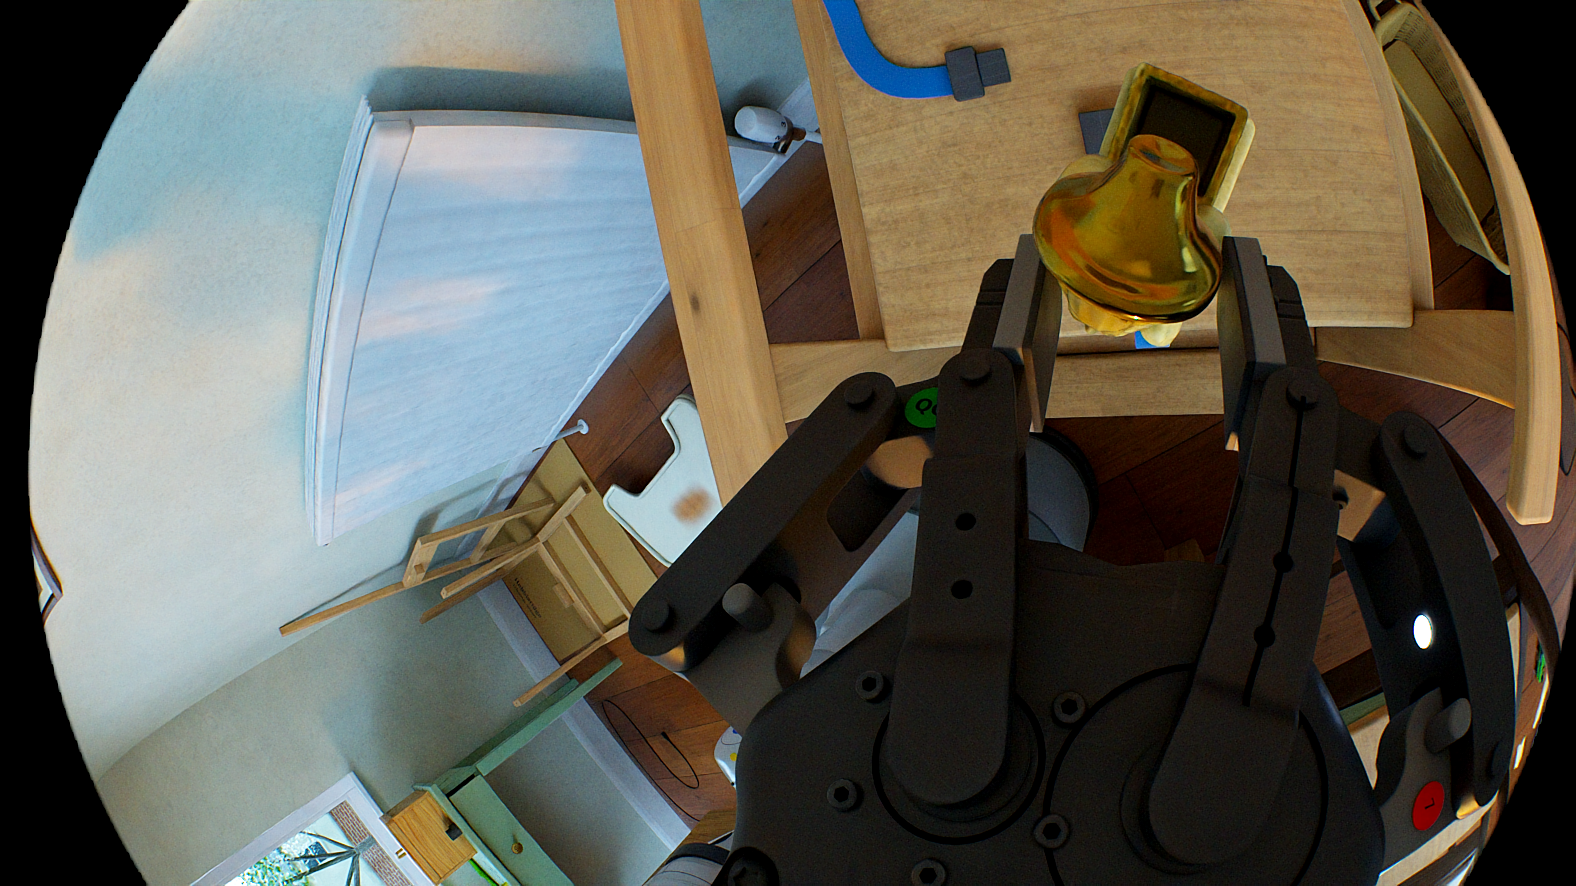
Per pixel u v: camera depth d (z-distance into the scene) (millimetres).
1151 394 495
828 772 64
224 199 304
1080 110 269
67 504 271
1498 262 300
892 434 96
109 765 584
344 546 1169
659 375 1274
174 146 205
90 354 235
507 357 818
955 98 294
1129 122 119
